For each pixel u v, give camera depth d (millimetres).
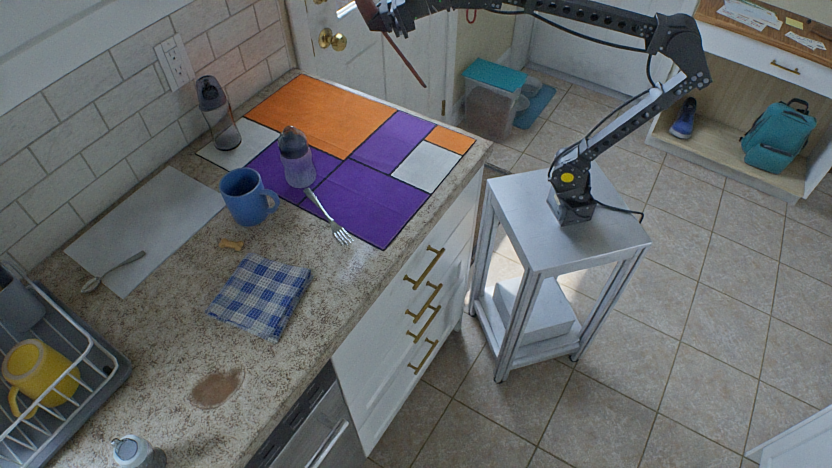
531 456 1581
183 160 1127
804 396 1675
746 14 1858
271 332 836
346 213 1018
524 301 1278
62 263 943
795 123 2002
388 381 1299
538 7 877
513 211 1286
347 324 864
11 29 482
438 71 2192
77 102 872
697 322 1881
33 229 899
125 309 877
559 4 863
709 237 2150
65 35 532
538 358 1650
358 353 1003
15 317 778
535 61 2995
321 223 1003
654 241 2136
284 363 814
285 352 826
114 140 979
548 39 2842
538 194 1324
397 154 1129
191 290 903
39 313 820
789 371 1739
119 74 925
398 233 984
